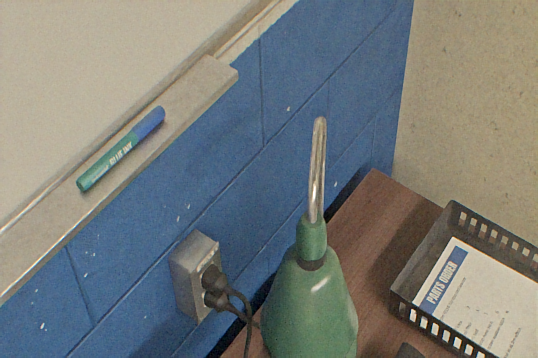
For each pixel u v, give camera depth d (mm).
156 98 868
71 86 755
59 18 705
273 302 976
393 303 1331
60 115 759
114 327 1038
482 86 1497
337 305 958
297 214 1424
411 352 1234
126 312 1048
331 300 944
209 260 1096
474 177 1659
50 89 733
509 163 1575
